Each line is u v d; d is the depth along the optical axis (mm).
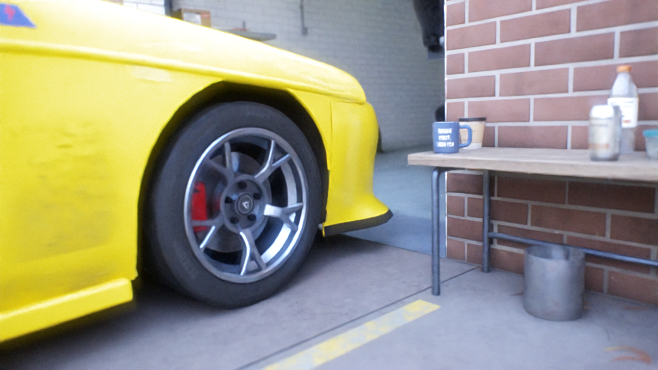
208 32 1360
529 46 1540
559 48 1472
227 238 1526
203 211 1427
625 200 1390
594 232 1464
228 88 1714
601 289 1470
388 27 6982
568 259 1395
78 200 1092
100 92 1102
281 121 1515
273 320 1383
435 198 1471
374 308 1438
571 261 1276
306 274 1766
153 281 1758
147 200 1271
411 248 2046
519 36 1559
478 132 1583
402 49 7222
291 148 1554
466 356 1140
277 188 1693
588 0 1397
